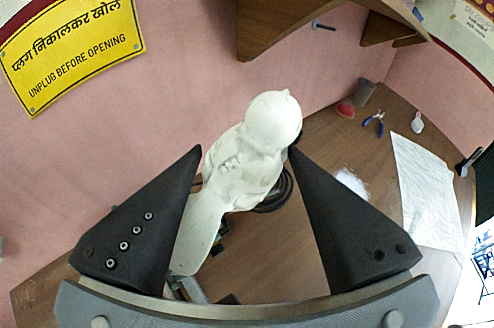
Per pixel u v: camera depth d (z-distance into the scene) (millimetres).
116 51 131
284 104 90
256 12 159
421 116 612
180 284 250
